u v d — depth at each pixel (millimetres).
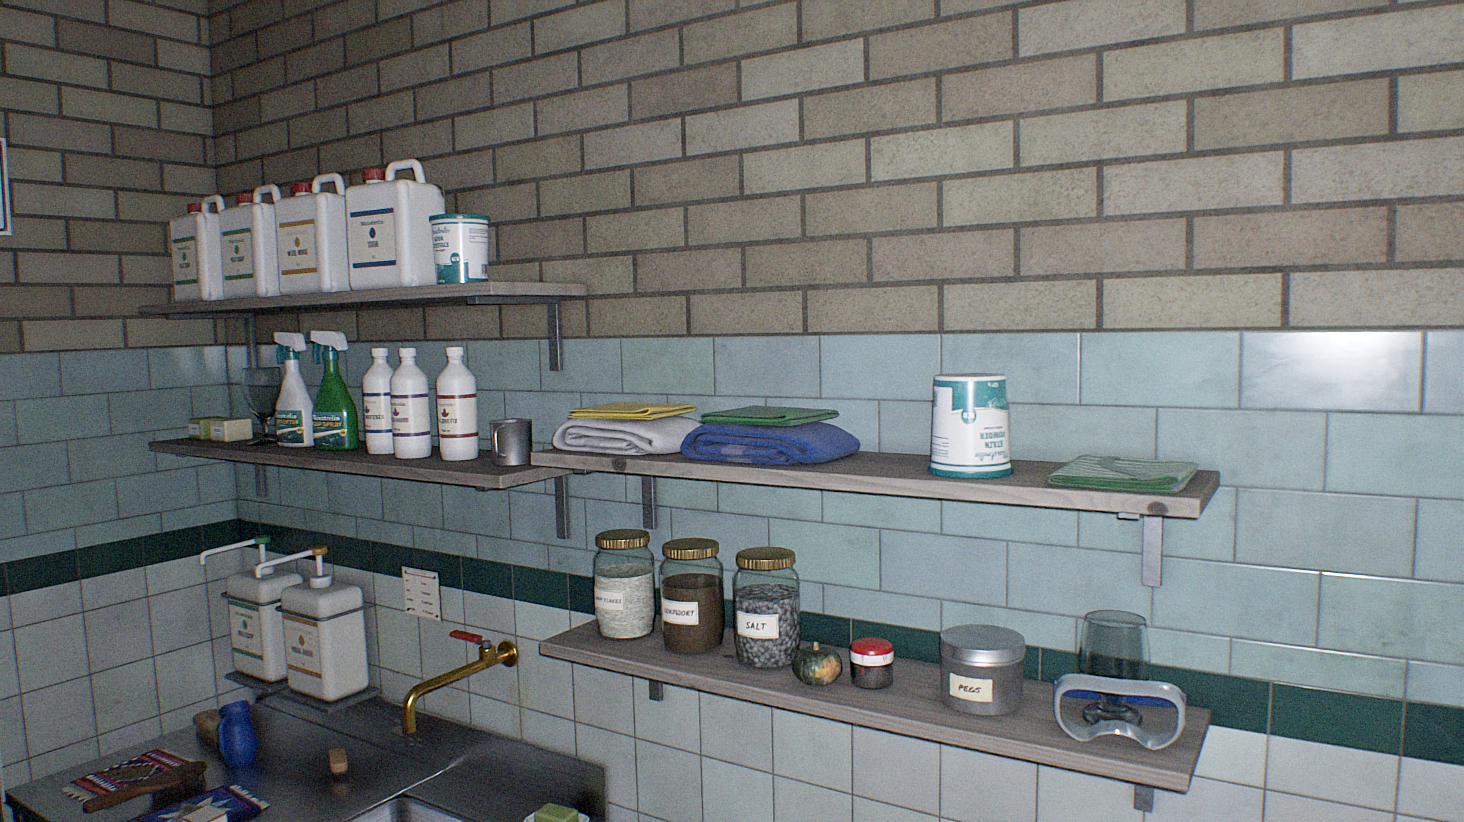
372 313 2109
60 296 2103
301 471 2309
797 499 1575
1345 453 1152
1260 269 1184
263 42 2242
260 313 2342
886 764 1531
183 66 2315
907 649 1493
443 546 2053
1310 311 1158
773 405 1582
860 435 1503
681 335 1668
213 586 2429
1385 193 1103
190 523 2375
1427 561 1114
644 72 1658
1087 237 1293
